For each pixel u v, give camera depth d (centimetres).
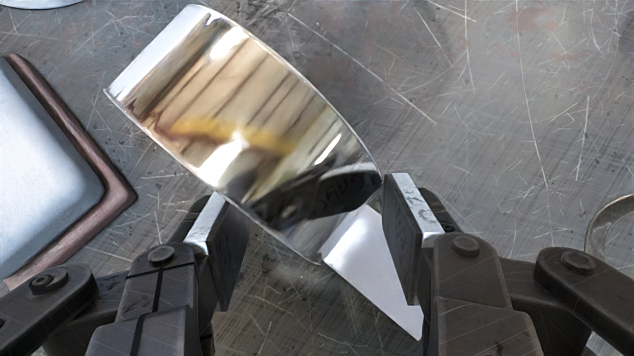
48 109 16.5
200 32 8.1
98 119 17.6
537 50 17.0
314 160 8.1
